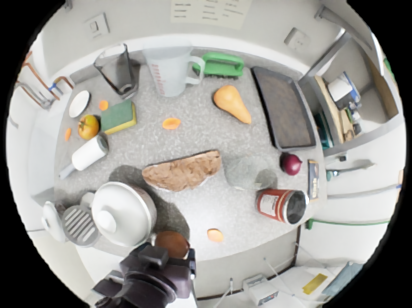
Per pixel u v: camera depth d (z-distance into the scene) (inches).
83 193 7.67
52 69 5.34
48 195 10.55
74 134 9.40
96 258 7.87
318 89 14.44
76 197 7.58
